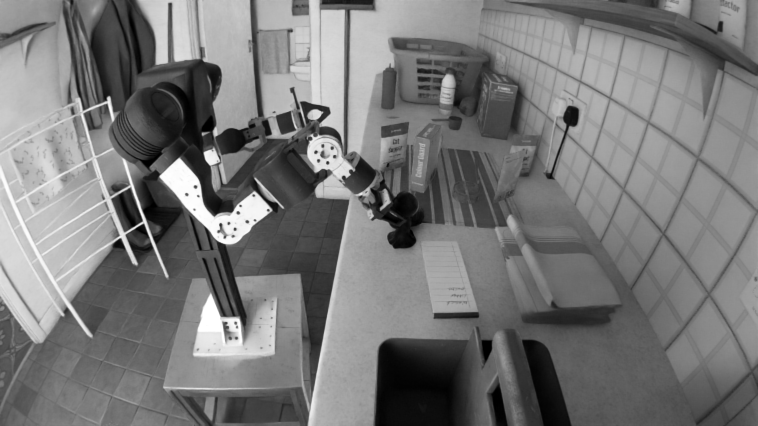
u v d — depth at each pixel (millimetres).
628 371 431
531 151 901
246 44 2607
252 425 1040
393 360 391
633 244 586
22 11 872
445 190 857
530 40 1106
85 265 1666
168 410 1152
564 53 867
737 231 321
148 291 1672
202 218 550
